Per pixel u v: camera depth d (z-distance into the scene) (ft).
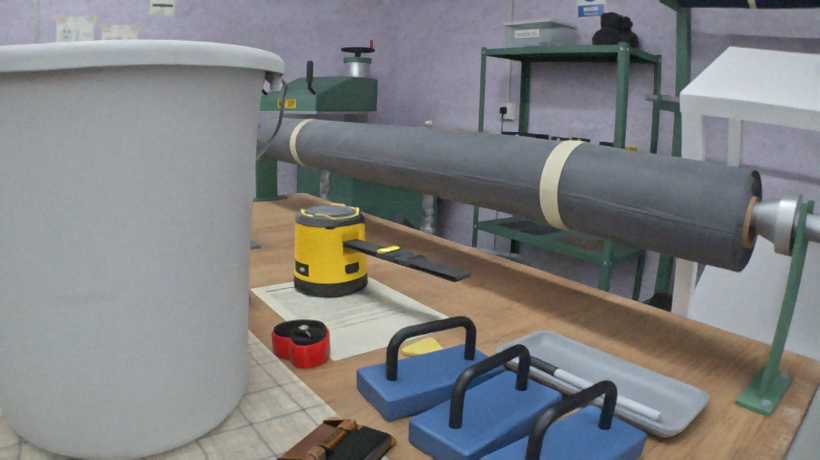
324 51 10.315
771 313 2.158
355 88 8.916
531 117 8.724
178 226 0.968
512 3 8.627
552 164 1.848
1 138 0.727
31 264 0.805
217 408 1.164
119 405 0.950
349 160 2.915
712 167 1.447
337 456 1.077
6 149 0.734
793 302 1.324
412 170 2.473
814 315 2.046
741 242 1.377
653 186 1.539
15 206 0.767
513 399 1.312
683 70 6.053
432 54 10.518
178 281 0.995
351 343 1.770
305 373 1.549
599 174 1.701
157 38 8.168
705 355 1.676
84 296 0.861
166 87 0.869
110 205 0.850
